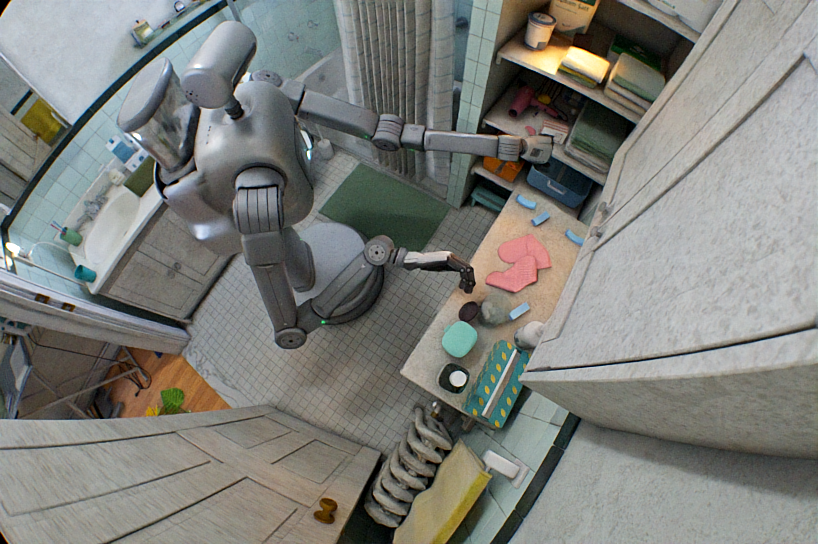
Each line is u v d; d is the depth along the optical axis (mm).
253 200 630
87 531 240
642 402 224
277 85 819
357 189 2104
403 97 1370
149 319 1492
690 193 244
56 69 667
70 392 1366
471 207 2054
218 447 817
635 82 790
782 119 125
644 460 294
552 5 934
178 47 1147
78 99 840
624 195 444
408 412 1621
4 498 158
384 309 1822
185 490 515
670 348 173
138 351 1708
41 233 934
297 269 1369
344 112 937
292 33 1710
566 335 409
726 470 177
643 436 323
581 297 434
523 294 979
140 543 297
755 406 114
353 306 1638
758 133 153
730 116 194
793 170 110
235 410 1255
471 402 790
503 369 819
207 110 639
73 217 1072
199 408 1598
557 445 508
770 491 122
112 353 1652
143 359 1690
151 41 1002
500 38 929
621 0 570
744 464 162
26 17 411
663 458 266
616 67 818
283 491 734
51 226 978
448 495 629
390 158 1873
